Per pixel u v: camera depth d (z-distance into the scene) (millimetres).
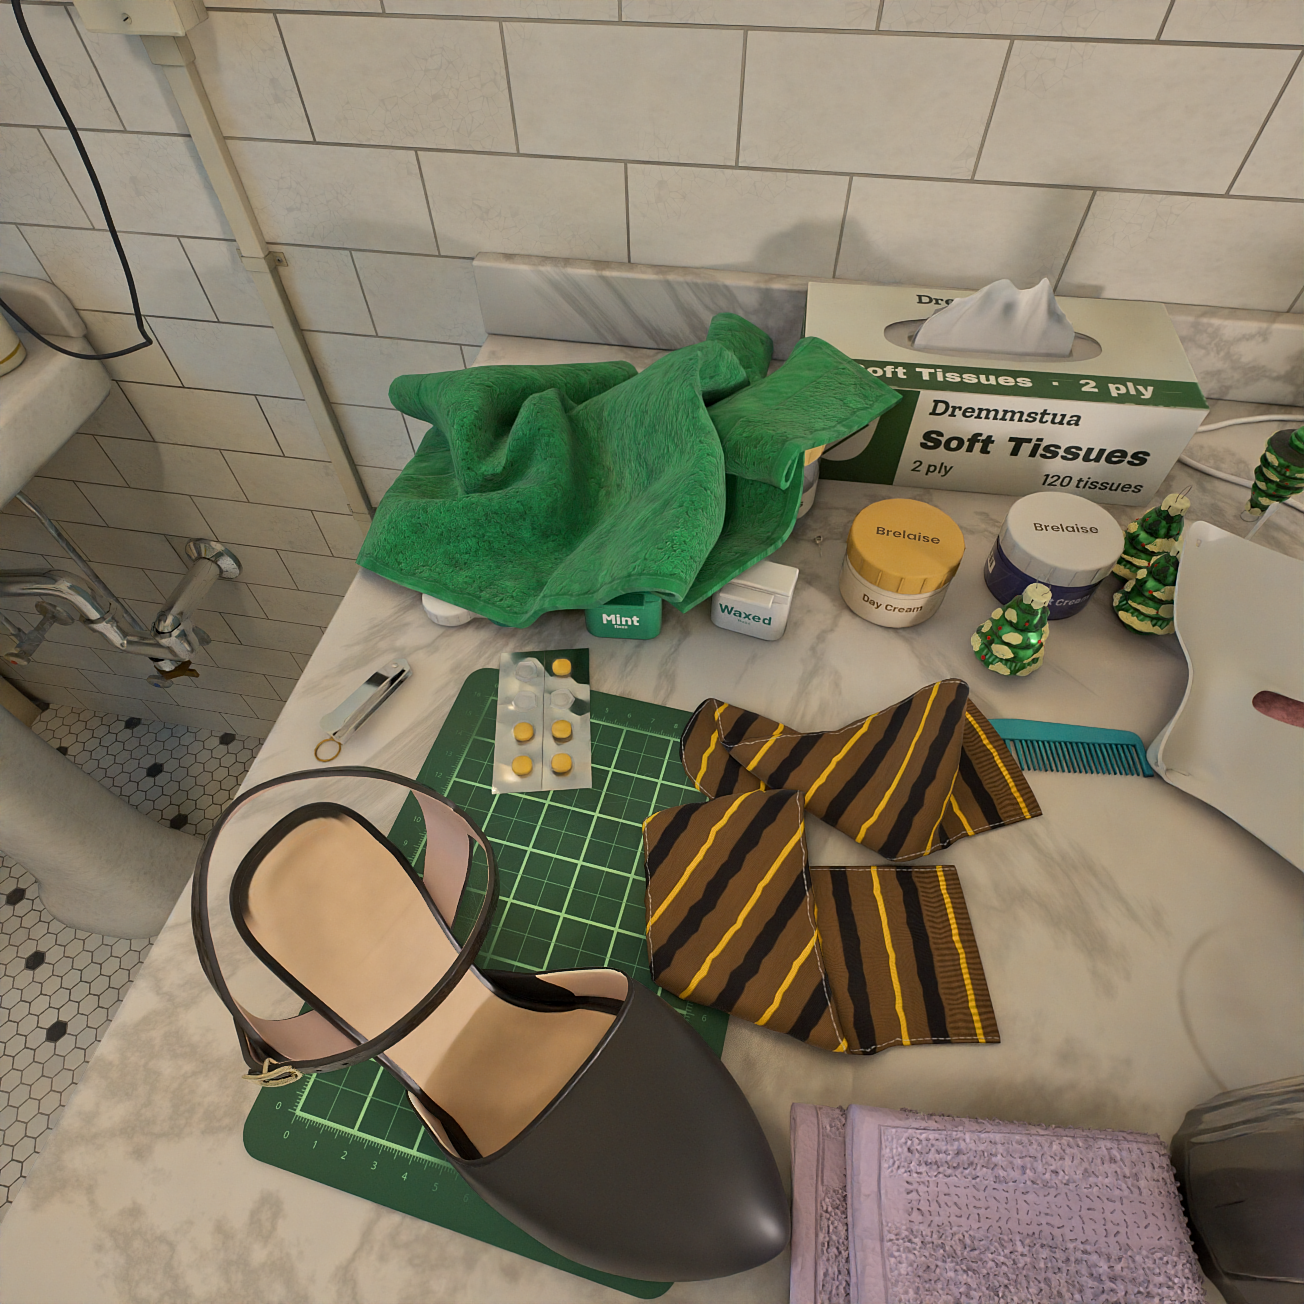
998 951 345
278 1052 232
